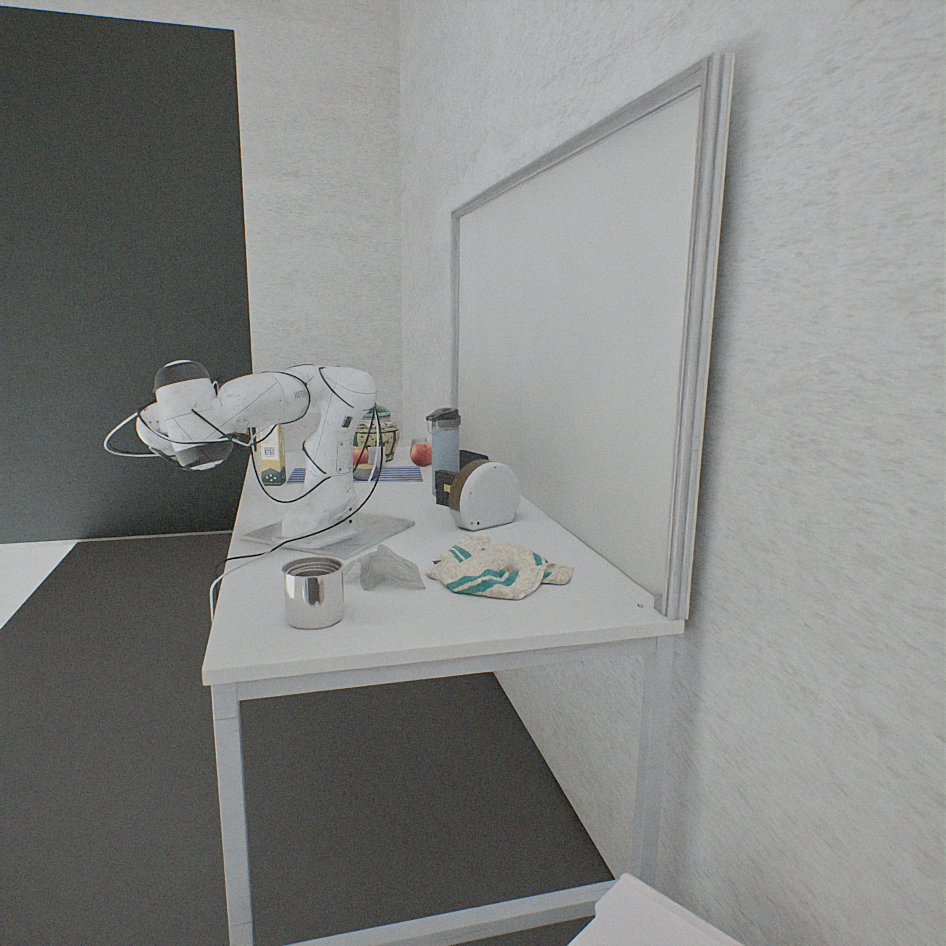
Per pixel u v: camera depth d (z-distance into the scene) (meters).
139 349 3.973
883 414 0.866
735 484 1.159
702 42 1.195
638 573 1.408
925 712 0.826
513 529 1.760
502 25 2.214
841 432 0.933
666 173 1.244
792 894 1.066
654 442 1.324
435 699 2.471
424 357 3.667
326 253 4.109
